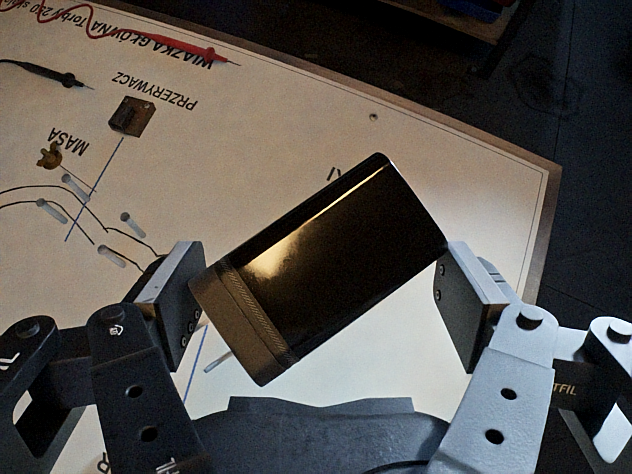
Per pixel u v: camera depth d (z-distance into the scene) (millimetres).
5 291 299
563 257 1214
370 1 1582
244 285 103
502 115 1404
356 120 379
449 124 385
